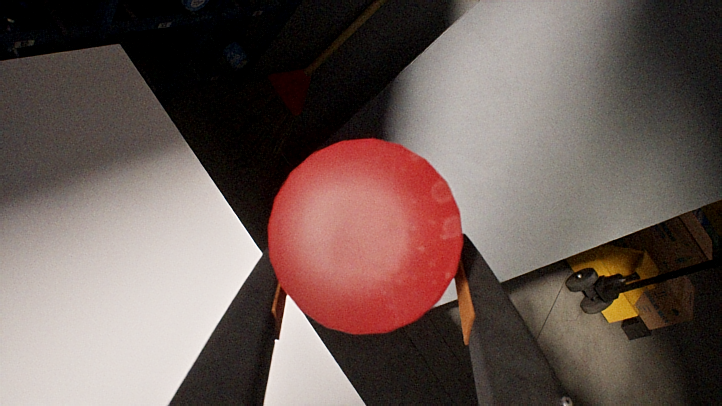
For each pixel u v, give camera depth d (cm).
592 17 89.6
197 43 129.5
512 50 99.1
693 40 85.4
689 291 282.2
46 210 53.4
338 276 14.4
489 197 123.6
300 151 172.2
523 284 242.3
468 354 195.1
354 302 14.3
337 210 14.6
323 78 153.1
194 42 130.0
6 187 51.9
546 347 231.6
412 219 14.4
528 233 125.5
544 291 252.0
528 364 13.9
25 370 46.3
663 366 303.5
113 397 49.9
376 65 140.2
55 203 54.3
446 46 104.2
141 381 52.1
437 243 14.2
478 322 15.4
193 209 64.7
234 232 67.1
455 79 107.9
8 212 51.0
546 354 229.1
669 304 268.7
